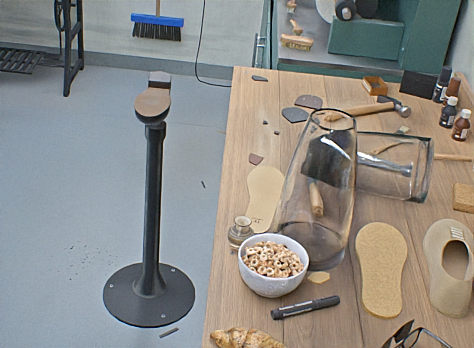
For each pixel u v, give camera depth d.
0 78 3.831
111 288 2.484
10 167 3.104
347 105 1.956
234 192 1.531
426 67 2.196
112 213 2.891
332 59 2.229
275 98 1.948
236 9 3.874
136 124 3.547
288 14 2.549
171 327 2.379
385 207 1.540
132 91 3.856
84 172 3.129
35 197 2.932
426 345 1.194
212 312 1.210
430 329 1.228
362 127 1.852
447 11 2.094
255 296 1.255
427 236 1.418
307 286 1.292
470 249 1.326
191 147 3.408
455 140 1.839
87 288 2.499
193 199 3.035
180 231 2.834
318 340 1.178
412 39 2.147
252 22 3.912
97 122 3.524
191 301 2.476
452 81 1.915
